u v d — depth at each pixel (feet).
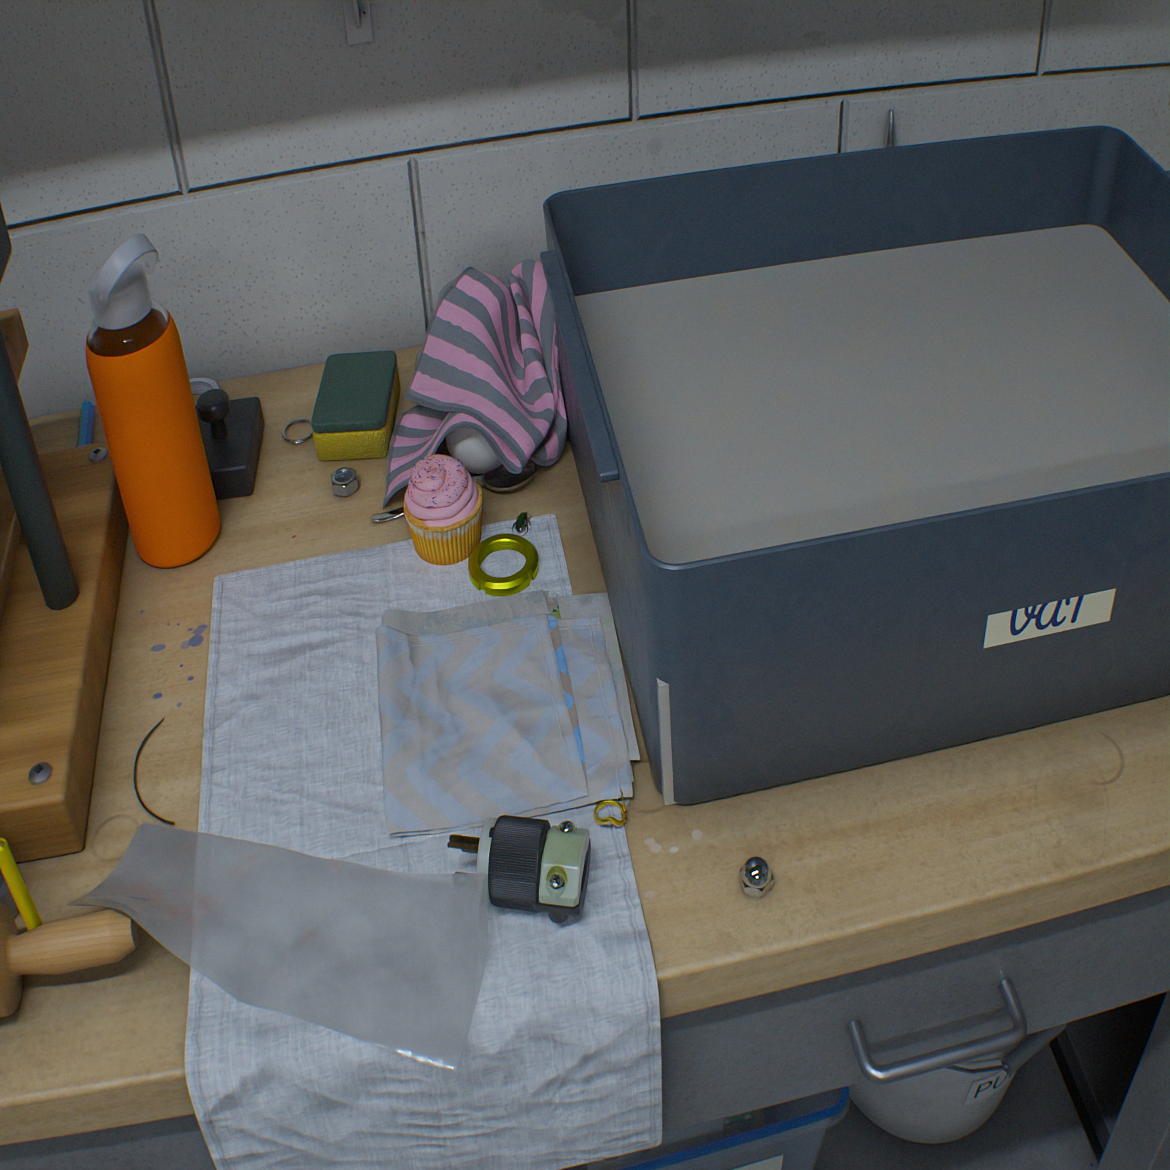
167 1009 2.309
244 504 3.342
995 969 2.609
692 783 2.531
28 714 2.635
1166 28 3.709
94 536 3.038
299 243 3.589
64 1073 2.219
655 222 3.279
